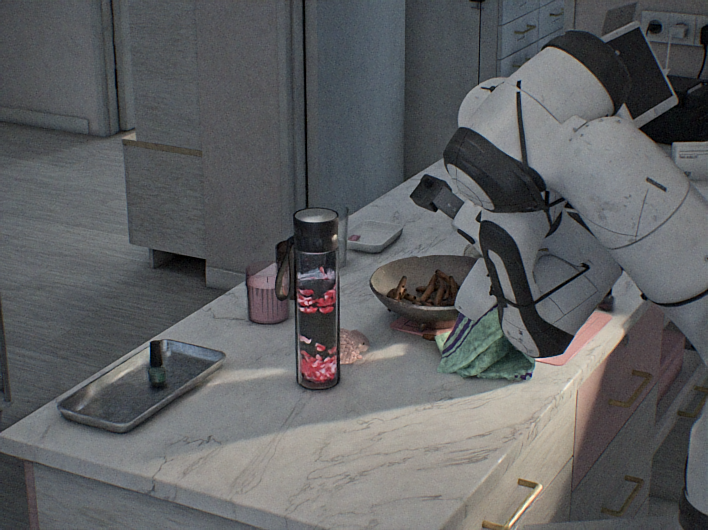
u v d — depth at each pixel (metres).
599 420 2.359
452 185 2.978
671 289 1.449
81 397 2.047
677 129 3.210
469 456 1.901
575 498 2.311
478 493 1.836
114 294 4.786
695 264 1.432
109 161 6.193
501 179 1.451
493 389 2.087
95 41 6.395
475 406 2.037
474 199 1.489
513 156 1.450
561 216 1.790
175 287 4.840
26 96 6.703
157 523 1.897
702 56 3.791
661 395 2.916
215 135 4.637
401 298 2.307
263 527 1.788
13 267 5.023
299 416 2.012
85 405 2.045
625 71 1.486
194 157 4.732
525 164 1.440
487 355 2.116
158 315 4.618
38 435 1.964
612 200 1.411
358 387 2.096
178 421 2.000
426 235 2.697
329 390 2.088
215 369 2.137
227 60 4.520
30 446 1.945
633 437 2.576
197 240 4.840
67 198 5.728
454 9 5.296
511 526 1.928
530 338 1.801
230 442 1.942
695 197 1.437
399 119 5.356
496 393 2.075
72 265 5.038
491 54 5.283
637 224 1.416
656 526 1.799
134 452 1.917
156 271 4.979
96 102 6.513
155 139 4.786
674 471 3.292
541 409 2.027
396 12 5.169
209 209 4.747
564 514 2.271
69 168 6.102
